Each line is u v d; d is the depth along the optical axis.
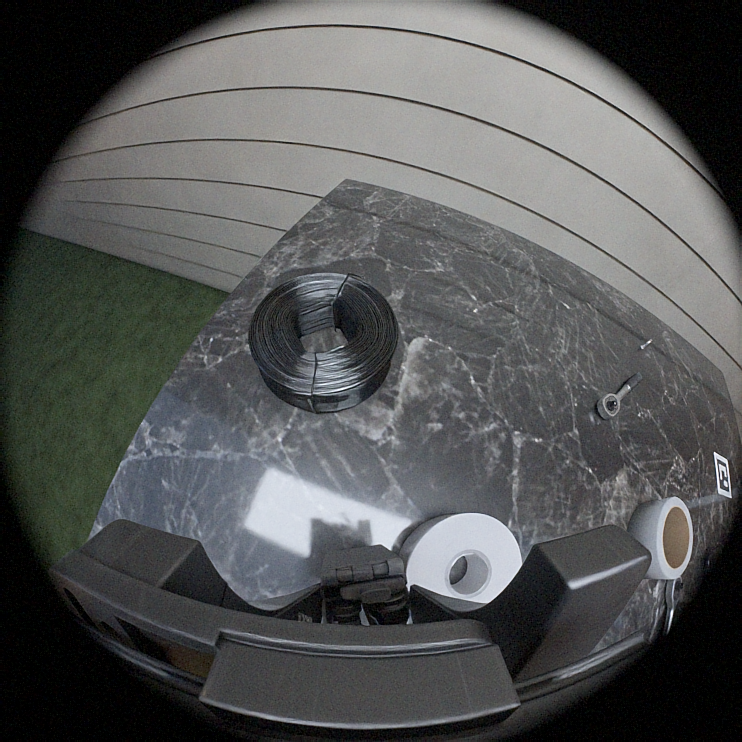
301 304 0.263
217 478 0.216
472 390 0.292
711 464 0.285
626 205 0.410
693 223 0.335
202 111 0.505
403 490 0.235
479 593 0.165
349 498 0.226
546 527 0.228
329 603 0.118
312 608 0.088
